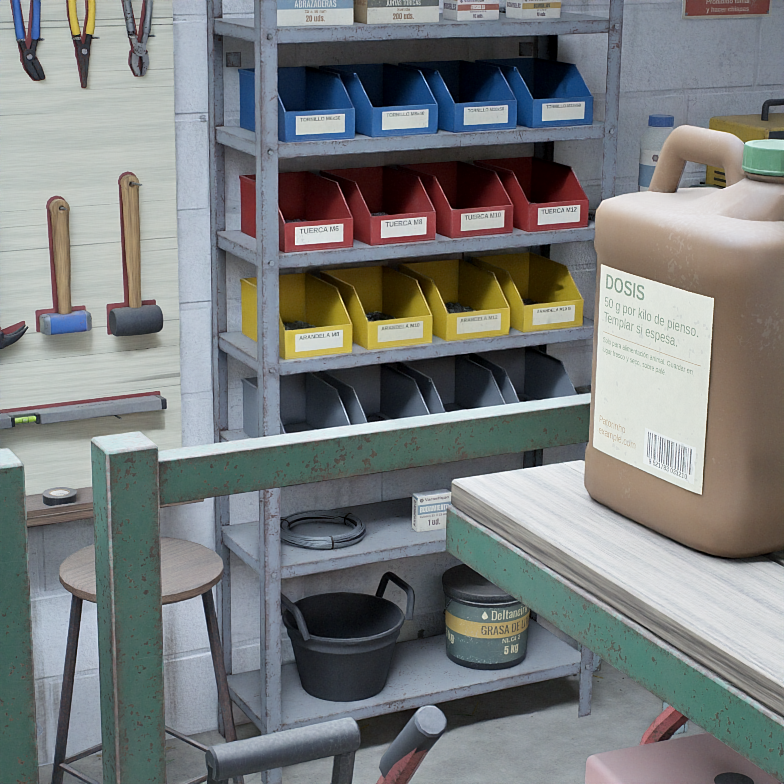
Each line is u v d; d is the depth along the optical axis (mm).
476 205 3922
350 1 3533
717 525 1260
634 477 1325
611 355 1331
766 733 1093
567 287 3976
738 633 1150
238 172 3795
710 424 1249
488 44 3983
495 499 1392
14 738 1326
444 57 3942
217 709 4109
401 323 3739
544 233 3822
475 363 4015
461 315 3796
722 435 1245
